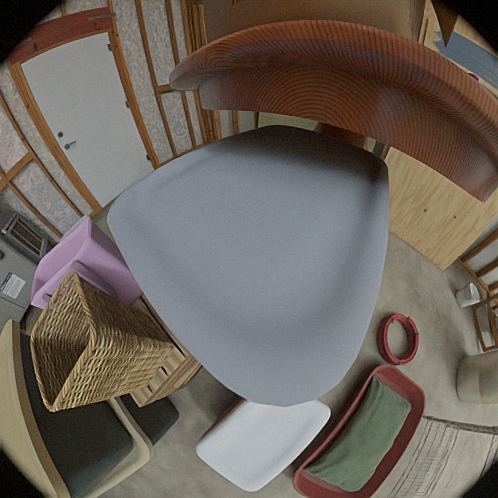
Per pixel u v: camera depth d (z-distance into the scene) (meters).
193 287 0.110
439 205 0.681
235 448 0.264
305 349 0.079
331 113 0.122
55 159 0.679
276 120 1.217
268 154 0.236
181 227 0.144
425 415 0.299
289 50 0.059
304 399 0.065
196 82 0.195
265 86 0.133
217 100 0.199
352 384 0.554
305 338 0.085
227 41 0.062
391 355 0.547
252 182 0.181
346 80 0.084
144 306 0.444
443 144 0.071
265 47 0.061
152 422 0.316
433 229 0.801
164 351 0.321
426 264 0.915
